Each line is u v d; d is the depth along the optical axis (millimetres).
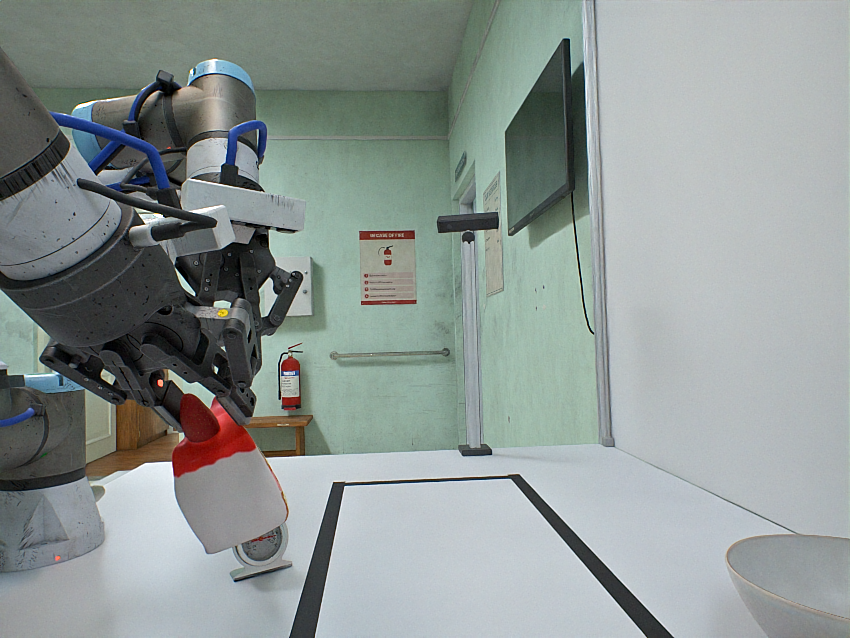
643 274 1014
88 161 534
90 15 3467
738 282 745
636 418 1058
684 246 875
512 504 790
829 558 467
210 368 362
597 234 1198
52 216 259
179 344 339
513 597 512
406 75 4369
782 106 656
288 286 497
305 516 763
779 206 665
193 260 464
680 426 901
